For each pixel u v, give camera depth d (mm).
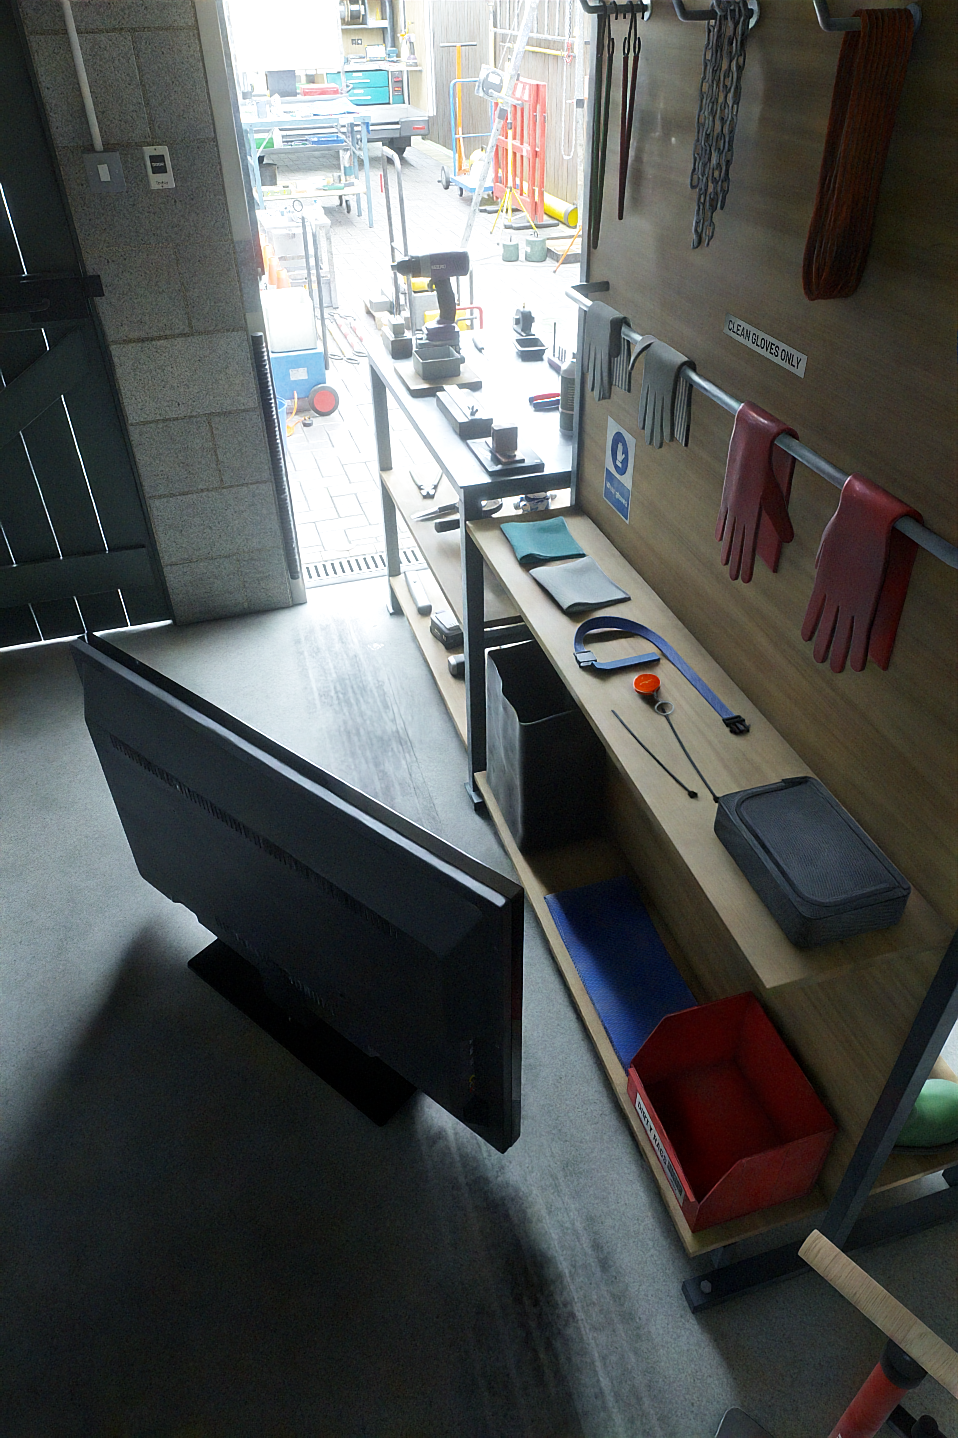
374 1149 1711
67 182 2316
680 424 1327
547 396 2241
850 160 919
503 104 6328
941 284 908
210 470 2835
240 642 3024
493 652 2061
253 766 1499
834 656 1036
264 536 3009
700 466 1427
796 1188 1477
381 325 5631
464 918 1281
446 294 2404
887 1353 946
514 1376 1430
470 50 9619
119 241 2418
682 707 1409
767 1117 1603
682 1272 1540
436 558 2401
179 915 2147
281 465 2853
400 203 4586
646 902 1982
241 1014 1939
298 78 10056
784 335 1162
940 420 943
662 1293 1516
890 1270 1536
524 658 2105
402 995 1453
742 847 1131
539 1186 1653
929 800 1071
